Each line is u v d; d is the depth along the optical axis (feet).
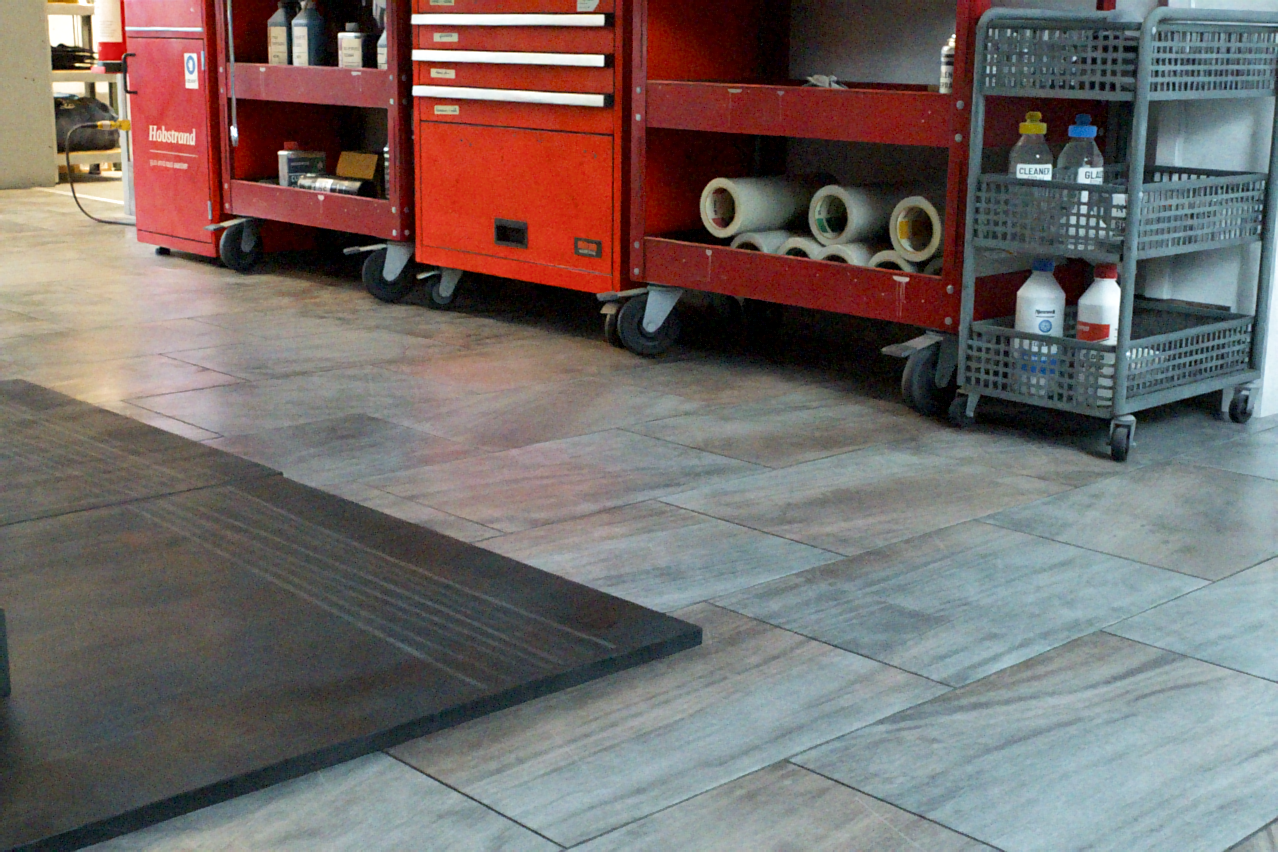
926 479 7.955
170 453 7.968
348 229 13.124
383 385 9.890
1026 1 10.061
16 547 6.500
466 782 4.674
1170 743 4.999
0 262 14.788
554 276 11.471
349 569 6.291
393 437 8.629
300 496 7.265
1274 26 8.784
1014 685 5.432
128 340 11.198
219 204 14.495
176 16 14.434
